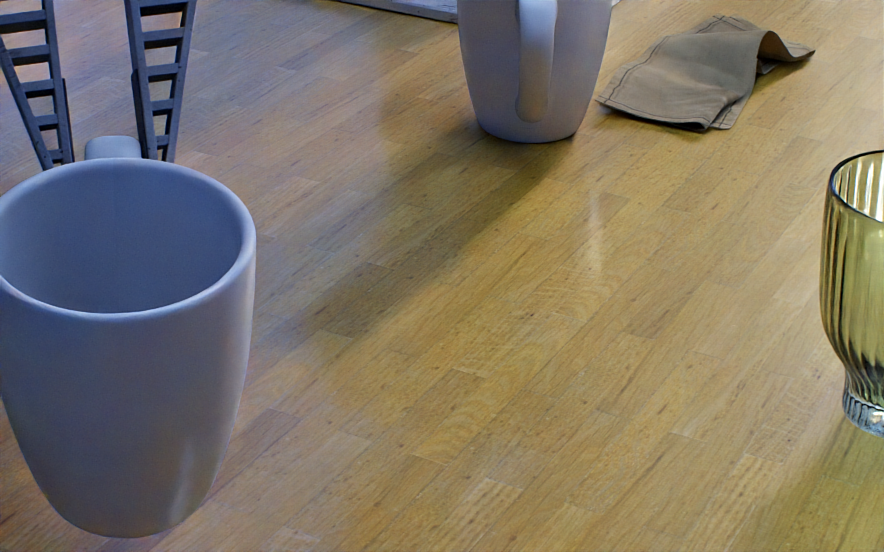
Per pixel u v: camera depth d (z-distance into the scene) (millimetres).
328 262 776
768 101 969
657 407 670
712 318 736
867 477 627
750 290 760
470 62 891
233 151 887
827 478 626
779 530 597
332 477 623
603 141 909
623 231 811
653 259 786
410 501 610
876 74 1017
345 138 905
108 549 579
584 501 612
